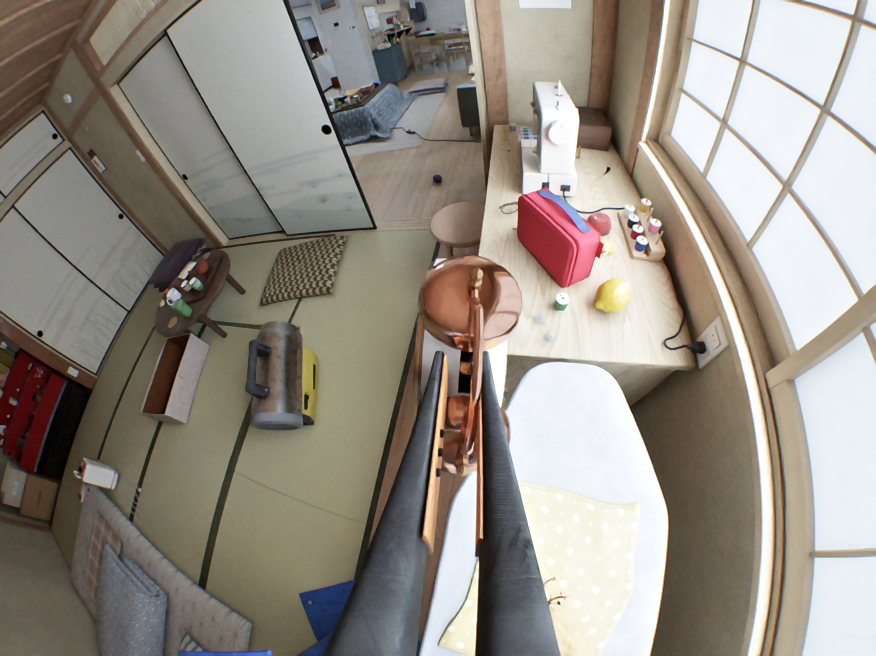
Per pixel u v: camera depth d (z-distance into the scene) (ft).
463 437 0.366
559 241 1.947
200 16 2.510
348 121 9.864
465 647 0.939
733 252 1.468
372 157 9.187
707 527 1.192
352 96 10.438
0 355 3.443
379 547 0.175
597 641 0.829
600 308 1.978
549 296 2.222
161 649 2.009
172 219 7.296
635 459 1.284
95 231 6.038
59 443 4.733
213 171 5.918
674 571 1.337
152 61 3.139
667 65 1.692
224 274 5.415
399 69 14.437
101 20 1.807
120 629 1.772
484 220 2.813
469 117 8.166
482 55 3.194
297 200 6.338
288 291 5.970
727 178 1.484
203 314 5.238
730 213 1.515
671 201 1.990
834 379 0.607
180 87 3.827
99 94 3.190
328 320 5.602
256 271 6.988
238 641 2.443
